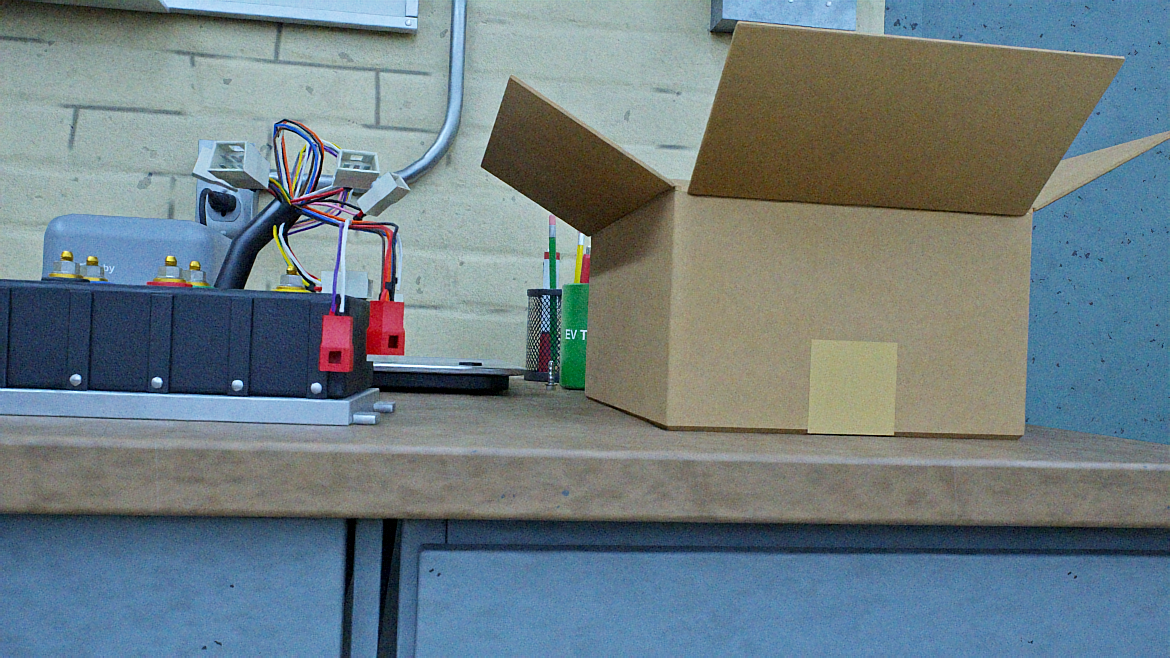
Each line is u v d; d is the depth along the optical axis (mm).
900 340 539
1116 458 470
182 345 472
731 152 500
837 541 482
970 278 546
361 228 539
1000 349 549
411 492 405
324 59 1149
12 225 1097
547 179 676
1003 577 478
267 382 475
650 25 1209
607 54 1201
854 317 535
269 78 1140
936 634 473
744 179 514
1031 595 480
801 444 476
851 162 510
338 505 401
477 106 1176
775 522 431
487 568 440
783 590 461
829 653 464
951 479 442
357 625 447
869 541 485
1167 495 458
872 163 512
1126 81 1610
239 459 395
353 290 556
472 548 443
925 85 477
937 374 543
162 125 1121
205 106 1129
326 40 1149
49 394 462
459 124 1161
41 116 1102
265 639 425
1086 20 1600
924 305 542
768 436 512
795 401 530
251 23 1137
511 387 918
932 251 542
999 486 445
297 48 1144
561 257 1192
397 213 1162
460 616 438
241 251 556
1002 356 549
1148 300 1616
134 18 1117
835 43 455
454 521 454
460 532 454
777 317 529
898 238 539
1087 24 1600
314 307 476
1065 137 508
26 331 466
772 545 477
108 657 415
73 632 413
